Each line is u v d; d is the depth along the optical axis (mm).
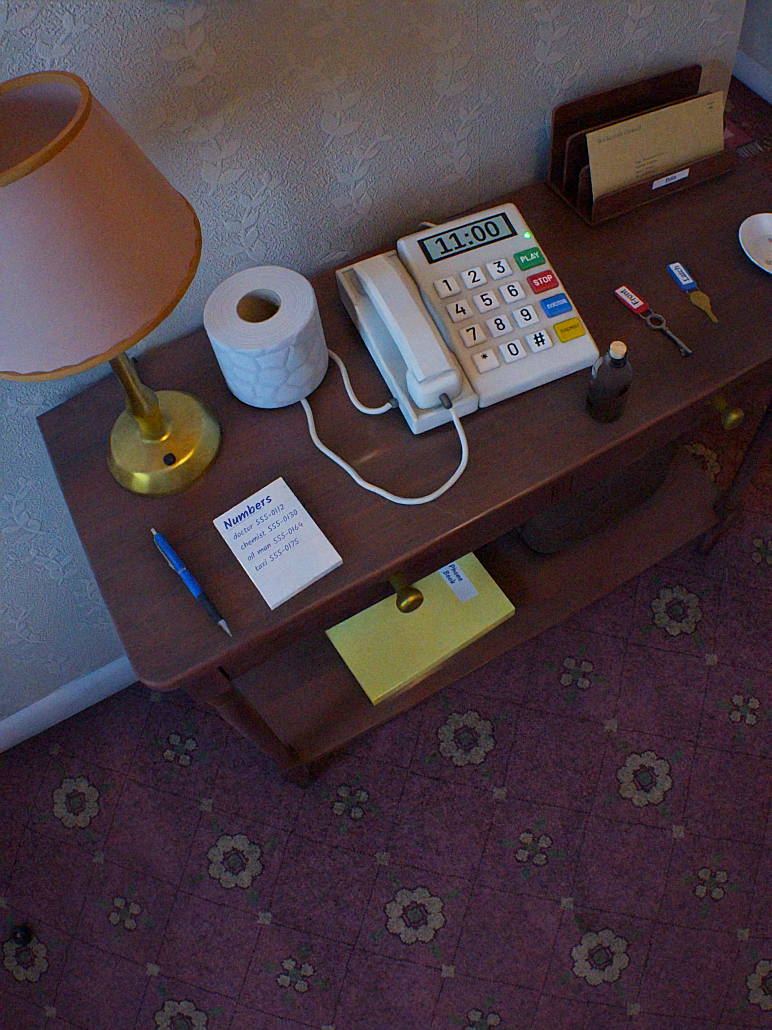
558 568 1439
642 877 1354
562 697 1512
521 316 858
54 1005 1316
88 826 1470
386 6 724
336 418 876
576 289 927
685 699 1487
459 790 1455
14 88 535
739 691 1481
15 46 578
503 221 889
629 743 1462
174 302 609
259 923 1375
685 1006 1241
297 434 871
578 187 946
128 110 691
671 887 1340
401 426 865
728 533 1621
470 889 1376
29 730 1528
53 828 1471
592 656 1540
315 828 1445
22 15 558
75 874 1429
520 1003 1277
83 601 1307
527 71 876
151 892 1409
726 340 883
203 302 943
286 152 825
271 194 863
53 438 898
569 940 1319
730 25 937
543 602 1415
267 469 856
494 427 856
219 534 829
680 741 1454
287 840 1439
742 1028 1206
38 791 1504
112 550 831
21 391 901
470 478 833
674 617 1557
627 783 1431
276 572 796
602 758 1456
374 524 820
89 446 889
